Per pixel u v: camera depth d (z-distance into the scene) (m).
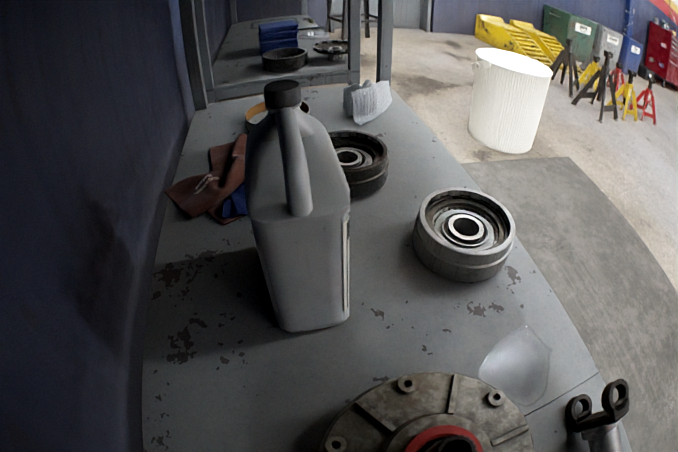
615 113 1.618
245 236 0.603
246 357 0.431
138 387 0.428
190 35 0.859
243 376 0.410
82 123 0.383
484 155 1.209
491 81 1.100
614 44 2.661
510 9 2.790
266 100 0.385
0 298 0.174
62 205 0.326
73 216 0.352
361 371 0.420
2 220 0.196
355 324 0.475
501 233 0.535
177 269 0.543
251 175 0.367
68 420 0.219
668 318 0.610
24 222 0.238
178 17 0.922
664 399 0.433
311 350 0.443
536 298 0.493
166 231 0.612
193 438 0.334
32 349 0.206
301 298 0.411
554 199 1.009
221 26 2.009
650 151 1.378
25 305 0.215
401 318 0.481
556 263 0.806
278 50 1.354
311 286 0.400
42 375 0.207
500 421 0.306
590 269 0.782
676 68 2.899
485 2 2.720
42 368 0.212
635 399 0.471
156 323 0.460
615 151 1.318
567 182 1.084
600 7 2.781
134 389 0.413
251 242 0.593
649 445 0.355
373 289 0.520
